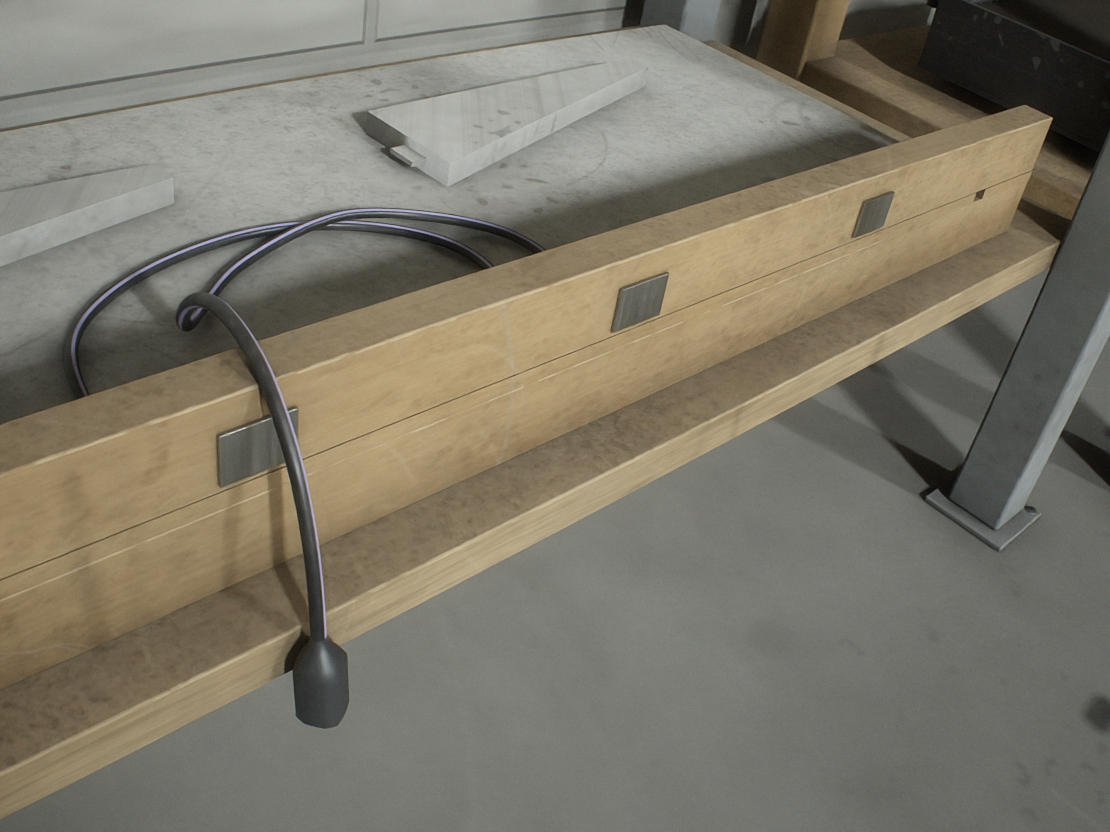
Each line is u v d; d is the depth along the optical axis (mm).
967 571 700
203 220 456
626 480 415
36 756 271
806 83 889
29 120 559
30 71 546
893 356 896
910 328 540
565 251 382
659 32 755
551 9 780
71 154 481
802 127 660
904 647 637
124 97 590
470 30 738
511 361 368
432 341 335
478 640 587
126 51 577
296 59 655
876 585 676
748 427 466
